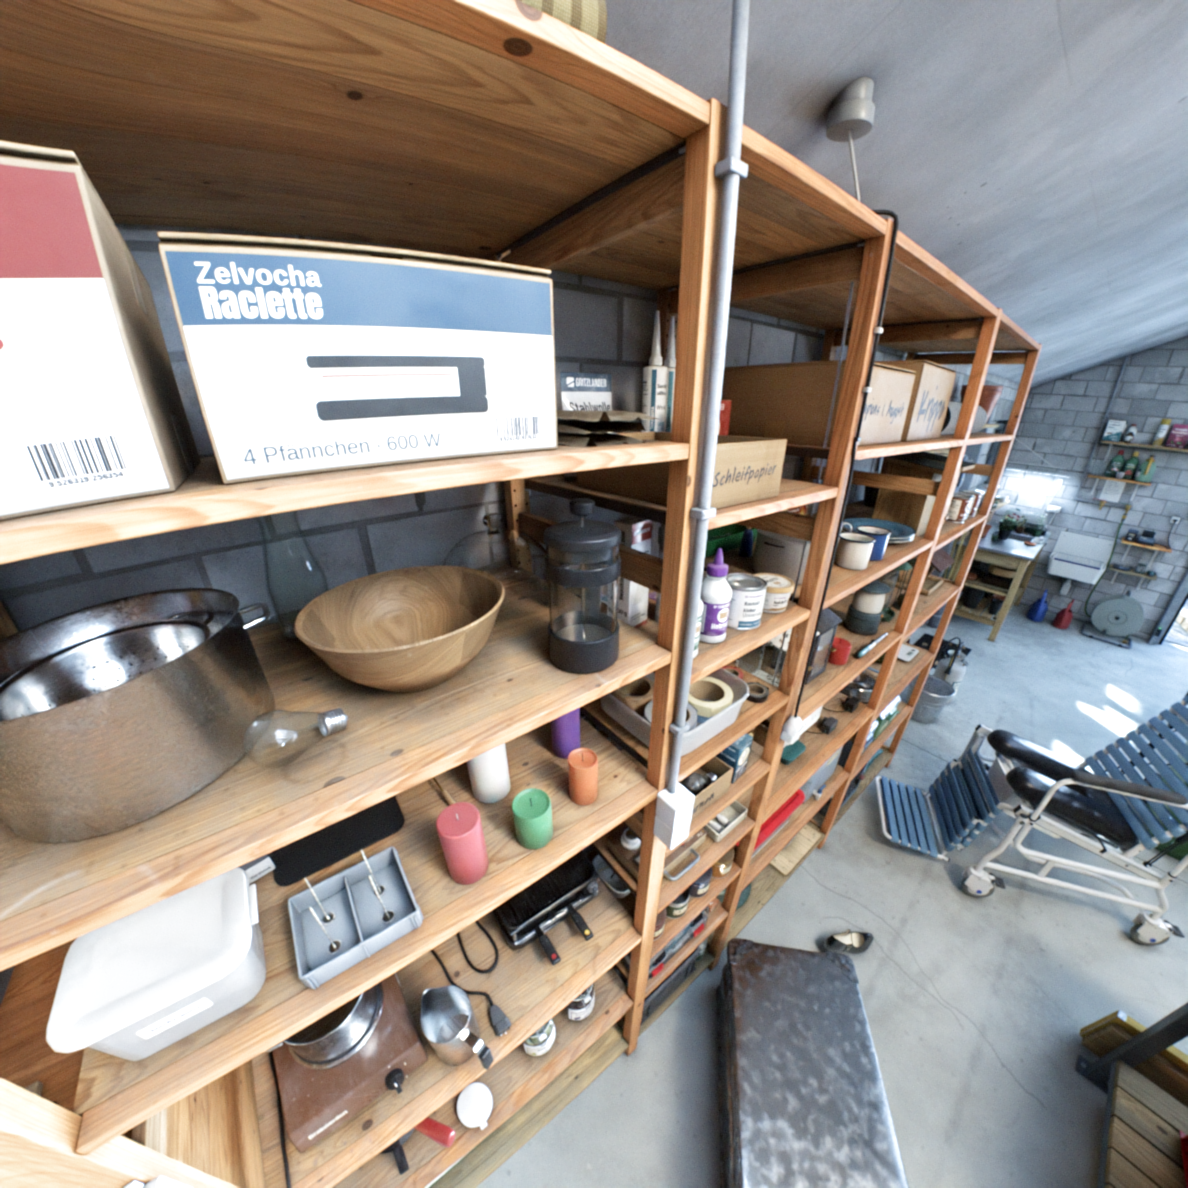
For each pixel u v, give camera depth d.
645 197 0.455
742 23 0.322
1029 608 4.380
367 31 0.242
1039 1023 1.305
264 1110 0.669
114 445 0.246
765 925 1.717
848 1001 1.192
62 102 0.257
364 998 0.740
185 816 0.365
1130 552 3.648
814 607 0.884
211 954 0.414
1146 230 1.153
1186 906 1.578
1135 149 0.781
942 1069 1.234
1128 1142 0.923
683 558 0.559
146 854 0.328
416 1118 0.677
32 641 0.418
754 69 0.519
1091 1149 1.013
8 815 0.312
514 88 0.311
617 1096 1.245
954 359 1.729
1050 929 1.583
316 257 0.273
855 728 1.547
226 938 0.428
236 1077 0.716
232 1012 0.440
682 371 0.473
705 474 0.506
